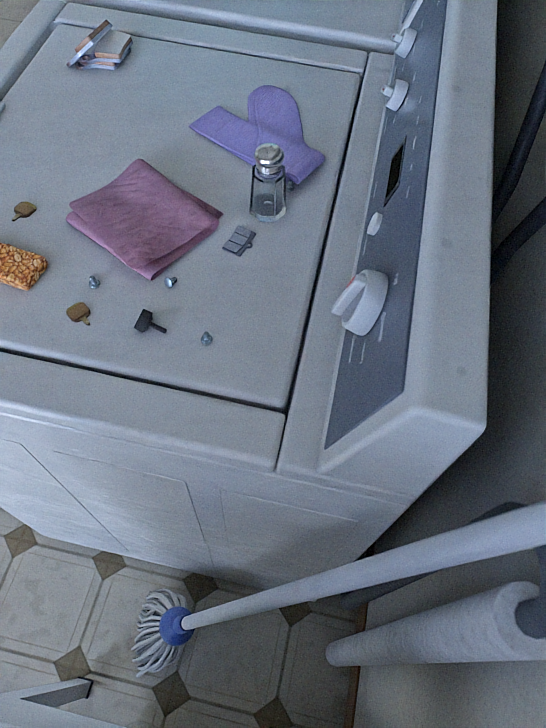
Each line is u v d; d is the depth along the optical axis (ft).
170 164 2.309
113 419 1.736
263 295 1.992
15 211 2.138
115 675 3.969
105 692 3.915
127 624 4.135
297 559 2.853
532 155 2.415
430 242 1.421
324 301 1.993
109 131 2.396
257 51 2.736
